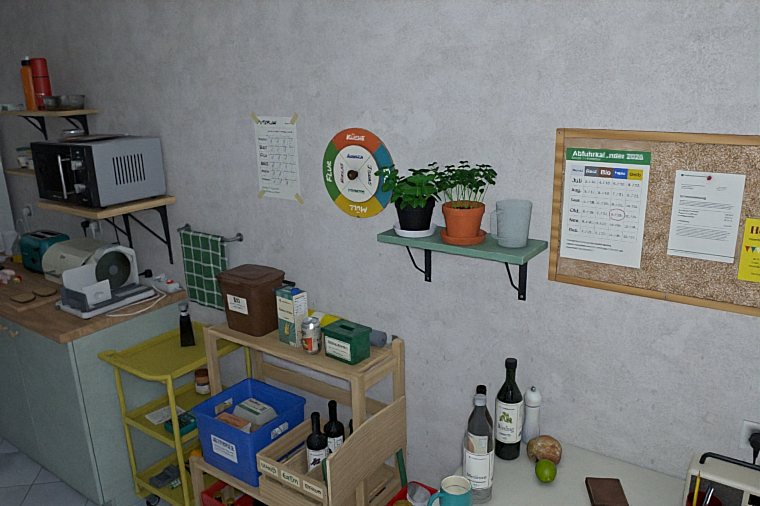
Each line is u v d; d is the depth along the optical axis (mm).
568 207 1624
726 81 1348
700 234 1450
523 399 1873
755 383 1471
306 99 2074
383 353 2042
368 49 1879
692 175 1428
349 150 2005
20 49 3112
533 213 1701
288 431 2246
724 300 1455
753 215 1374
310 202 2184
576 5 1494
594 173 1562
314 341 2027
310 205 2188
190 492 2540
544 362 1798
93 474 2513
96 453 2506
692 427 1589
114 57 2651
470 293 1888
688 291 1499
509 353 1861
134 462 2597
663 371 1598
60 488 2826
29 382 2668
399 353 2058
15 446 3144
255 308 2150
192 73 2379
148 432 2425
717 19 1328
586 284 1646
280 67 2106
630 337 1627
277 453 2147
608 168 1538
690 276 1488
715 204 1415
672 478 1634
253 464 2126
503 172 1722
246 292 2142
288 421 2235
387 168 1944
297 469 2094
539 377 1821
